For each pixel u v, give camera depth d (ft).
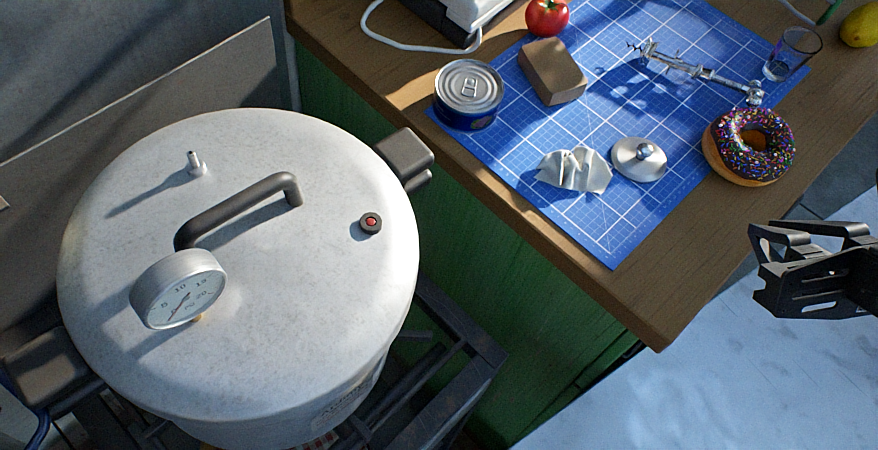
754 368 2.938
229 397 1.760
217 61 2.485
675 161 2.694
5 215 2.255
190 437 4.029
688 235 2.535
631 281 2.414
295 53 3.239
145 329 1.803
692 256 2.491
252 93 2.762
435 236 3.274
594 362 2.904
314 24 2.893
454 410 2.665
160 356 1.775
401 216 2.086
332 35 2.872
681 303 2.389
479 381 2.732
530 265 2.762
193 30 2.589
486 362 2.776
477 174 2.585
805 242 1.813
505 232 2.747
